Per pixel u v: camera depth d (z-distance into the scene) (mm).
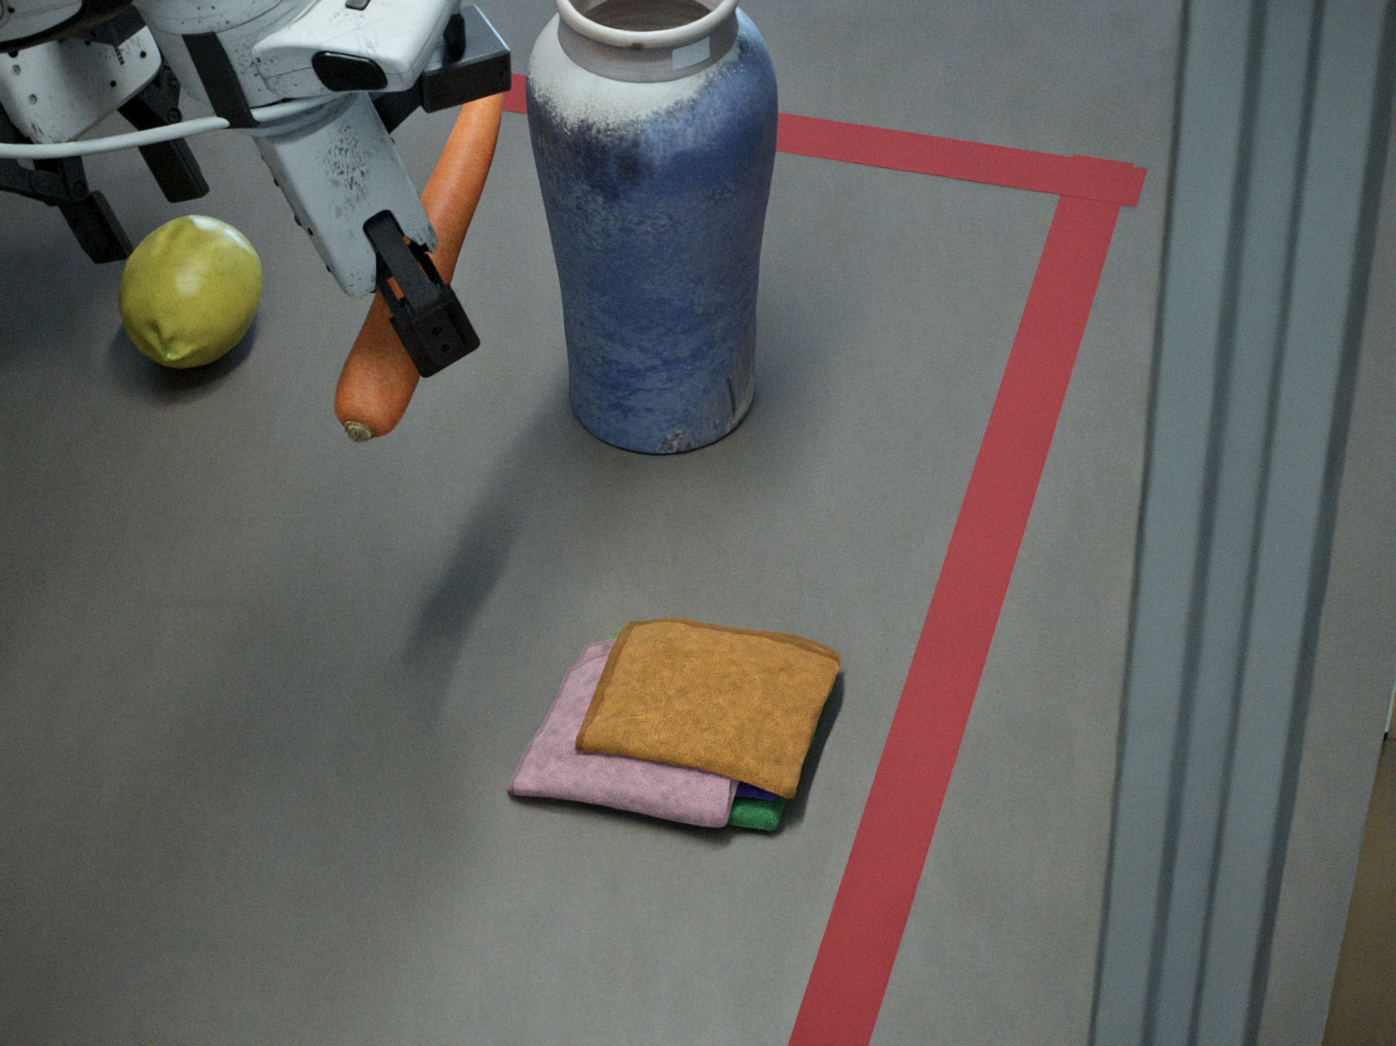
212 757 1739
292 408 1919
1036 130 2078
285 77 1496
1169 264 529
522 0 2181
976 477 1869
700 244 1779
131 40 1889
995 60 2127
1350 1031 2620
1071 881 1671
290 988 1635
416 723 1753
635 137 1726
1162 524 566
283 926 1662
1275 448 548
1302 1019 1609
